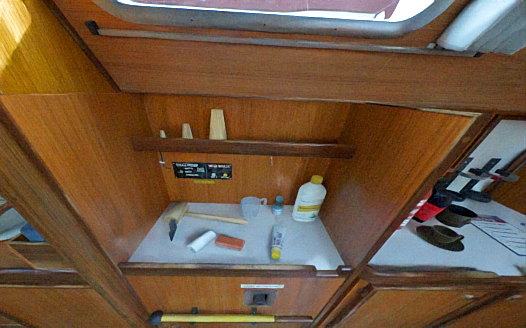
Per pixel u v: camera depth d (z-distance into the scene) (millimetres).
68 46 312
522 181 772
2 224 639
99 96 366
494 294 516
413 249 559
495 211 775
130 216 491
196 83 416
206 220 662
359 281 502
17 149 243
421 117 312
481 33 255
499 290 500
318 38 322
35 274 465
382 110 405
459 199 788
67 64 312
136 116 490
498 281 472
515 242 602
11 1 236
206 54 353
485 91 423
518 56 346
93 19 301
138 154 510
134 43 336
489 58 351
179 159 634
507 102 453
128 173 472
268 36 321
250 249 550
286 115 547
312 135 586
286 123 562
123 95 435
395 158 361
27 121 250
